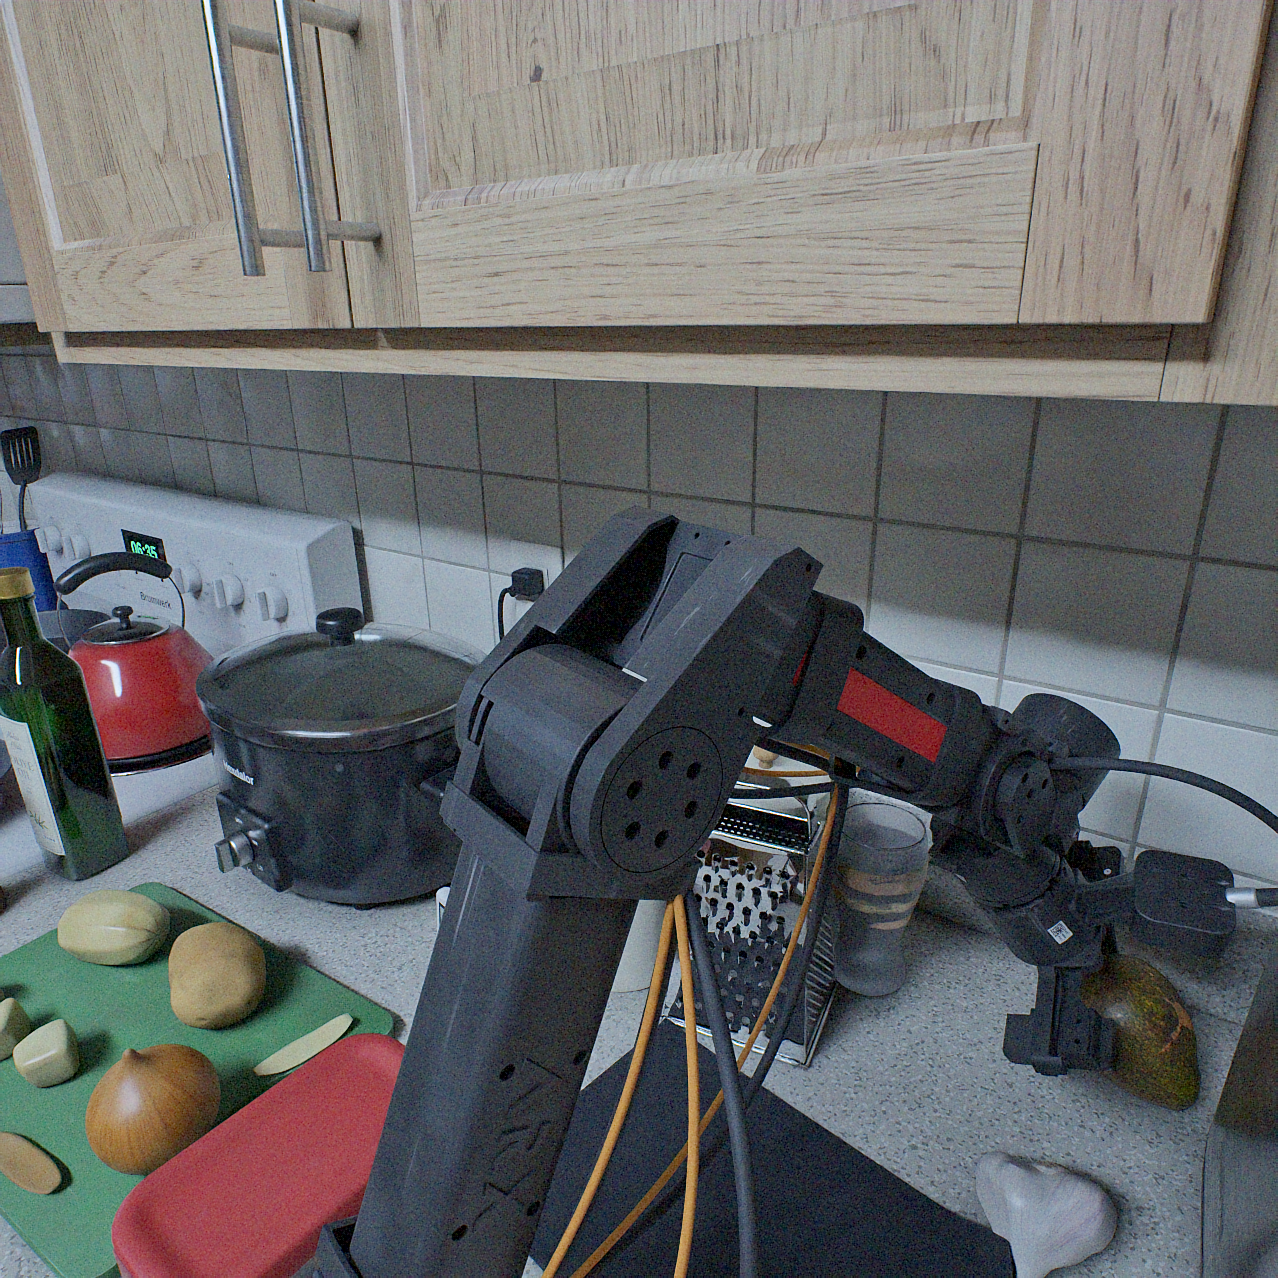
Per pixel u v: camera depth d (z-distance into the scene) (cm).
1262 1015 45.3
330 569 106.5
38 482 144.8
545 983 28.5
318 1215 44.3
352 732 69.9
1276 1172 37.1
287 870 76.2
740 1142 26.9
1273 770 58.9
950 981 68.2
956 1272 47.4
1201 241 27.1
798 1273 47.6
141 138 58.0
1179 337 29.8
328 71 46.3
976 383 34.0
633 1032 64.1
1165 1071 54.4
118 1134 50.5
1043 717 51.0
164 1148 51.1
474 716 31.0
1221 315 28.9
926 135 31.1
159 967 69.8
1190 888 47.6
